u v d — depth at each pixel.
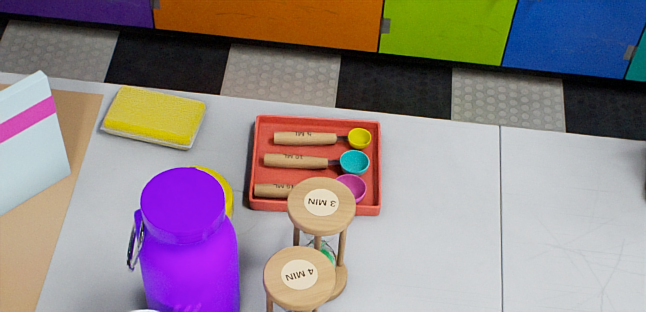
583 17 2.334
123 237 1.062
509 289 1.056
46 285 1.020
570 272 1.075
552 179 1.153
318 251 0.908
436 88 2.540
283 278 0.887
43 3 2.440
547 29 2.372
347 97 2.499
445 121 1.196
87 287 1.022
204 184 0.854
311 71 2.546
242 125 1.170
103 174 1.112
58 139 1.056
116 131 1.135
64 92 1.181
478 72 2.585
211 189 0.851
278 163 1.119
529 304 1.046
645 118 2.527
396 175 1.140
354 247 1.075
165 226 0.825
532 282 1.064
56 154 1.068
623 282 1.072
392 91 2.523
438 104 2.506
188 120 1.139
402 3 2.345
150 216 0.830
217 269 0.874
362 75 2.549
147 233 0.865
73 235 1.059
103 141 1.140
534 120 2.496
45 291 1.015
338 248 1.022
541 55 2.441
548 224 1.112
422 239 1.088
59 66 2.495
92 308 1.007
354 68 2.563
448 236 1.093
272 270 0.892
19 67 2.484
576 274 1.074
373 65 2.574
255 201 1.081
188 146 1.129
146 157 1.131
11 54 2.509
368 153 1.152
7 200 1.058
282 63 2.556
